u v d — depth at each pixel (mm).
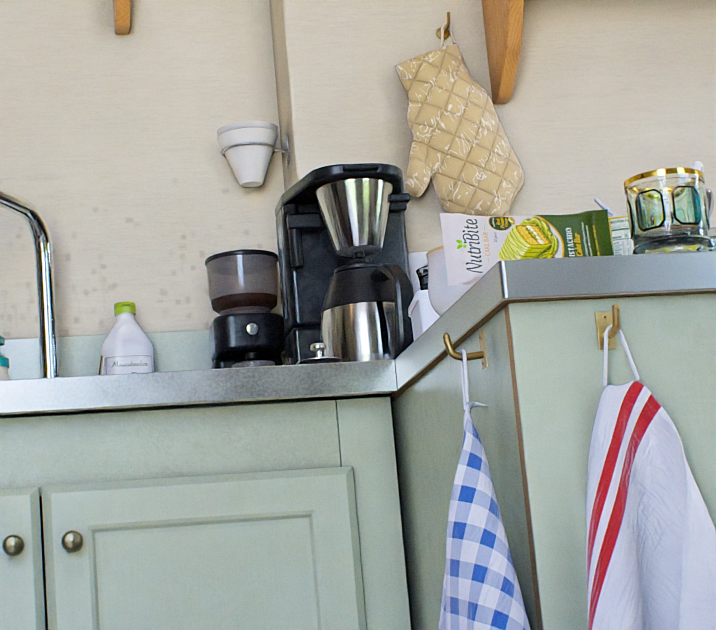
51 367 2639
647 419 1700
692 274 1749
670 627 1675
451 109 2778
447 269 1807
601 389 1722
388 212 2578
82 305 2817
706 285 1749
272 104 2949
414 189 2759
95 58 2912
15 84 2878
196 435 2191
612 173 2880
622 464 1670
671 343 1745
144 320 2830
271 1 2965
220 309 2762
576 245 1841
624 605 1610
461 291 1982
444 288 1990
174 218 2876
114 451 2169
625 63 2927
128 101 2906
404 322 2439
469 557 1668
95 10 2930
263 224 2901
